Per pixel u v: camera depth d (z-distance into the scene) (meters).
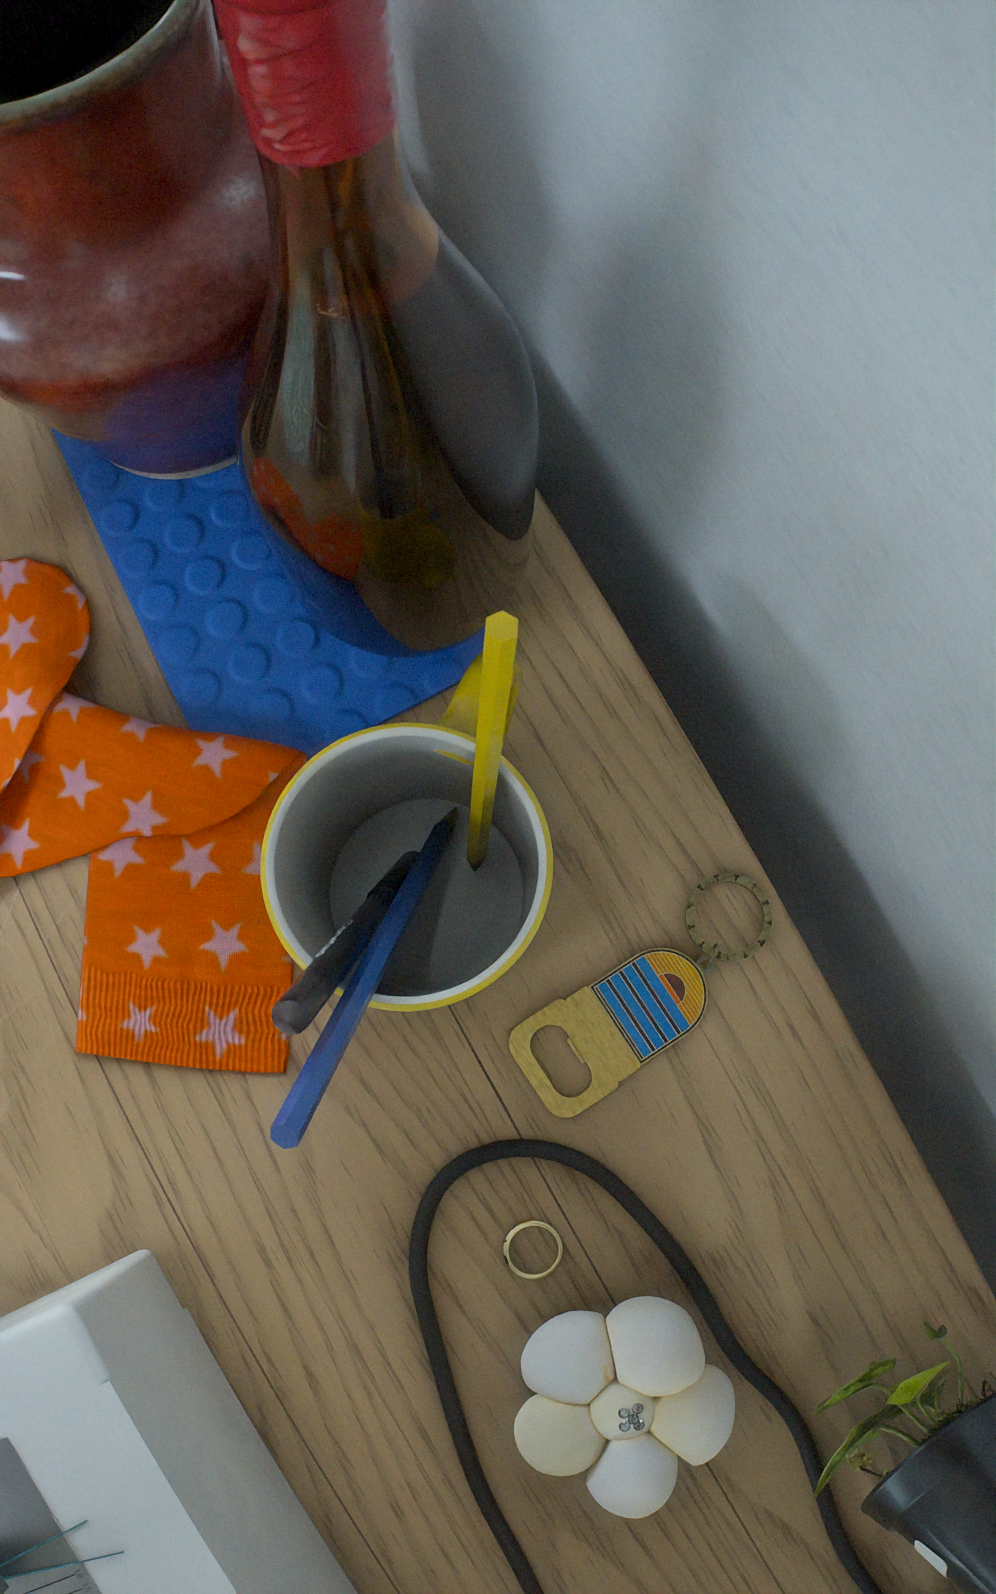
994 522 0.228
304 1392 0.364
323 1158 0.378
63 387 0.302
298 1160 0.378
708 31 0.218
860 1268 0.371
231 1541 0.288
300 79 0.159
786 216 0.236
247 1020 0.383
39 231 0.265
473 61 0.342
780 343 0.272
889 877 0.390
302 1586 0.311
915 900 0.377
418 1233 0.368
